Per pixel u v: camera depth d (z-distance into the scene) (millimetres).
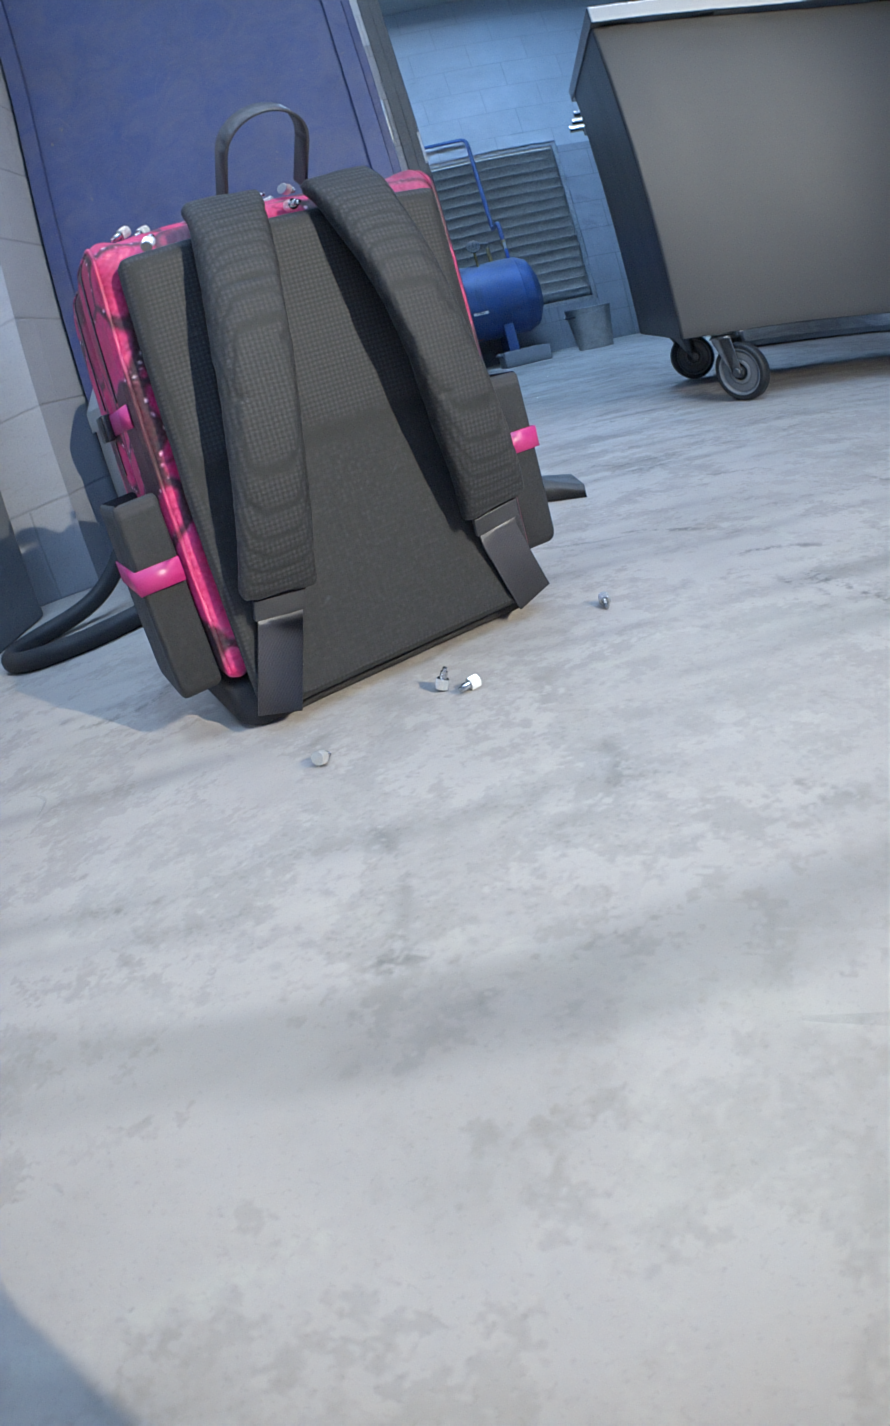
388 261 577
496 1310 229
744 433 1341
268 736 695
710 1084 291
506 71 4578
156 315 552
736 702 541
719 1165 258
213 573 636
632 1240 241
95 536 1692
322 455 648
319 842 523
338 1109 327
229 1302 248
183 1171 310
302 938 439
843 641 577
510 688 653
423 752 595
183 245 546
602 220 5092
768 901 370
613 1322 215
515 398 756
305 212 584
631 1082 303
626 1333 210
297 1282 253
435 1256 254
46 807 689
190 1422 201
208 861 536
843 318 2674
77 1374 220
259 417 561
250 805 592
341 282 613
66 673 1086
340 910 453
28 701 1019
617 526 991
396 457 679
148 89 1430
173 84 1433
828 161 1390
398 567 706
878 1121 250
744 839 415
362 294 624
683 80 1346
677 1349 200
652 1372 195
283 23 1390
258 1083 350
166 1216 289
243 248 533
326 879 484
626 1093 299
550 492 1183
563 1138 288
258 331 544
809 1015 304
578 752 539
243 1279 257
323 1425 198
